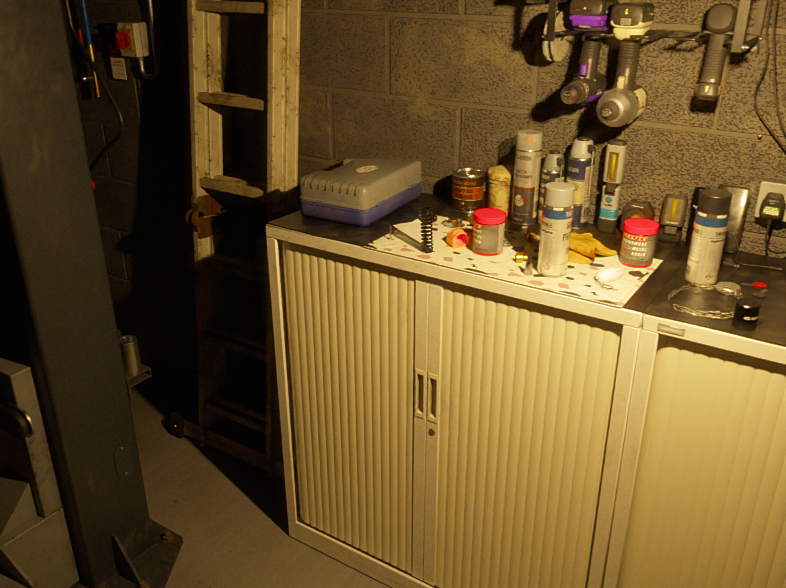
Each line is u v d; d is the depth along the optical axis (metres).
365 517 2.211
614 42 1.816
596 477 1.709
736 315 1.417
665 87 1.788
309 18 2.282
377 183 1.956
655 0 1.734
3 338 2.101
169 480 2.697
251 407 2.774
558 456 1.745
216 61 2.469
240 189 2.430
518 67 1.971
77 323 1.947
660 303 1.528
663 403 1.550
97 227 1.933
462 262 1.732
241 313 2.944
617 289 1.590
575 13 1.688
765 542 1.533
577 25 1.699
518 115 2.017
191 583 2.255
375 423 2.046
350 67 2.262
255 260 2.792
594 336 1.584
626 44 1.673
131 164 3.000
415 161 2.145
